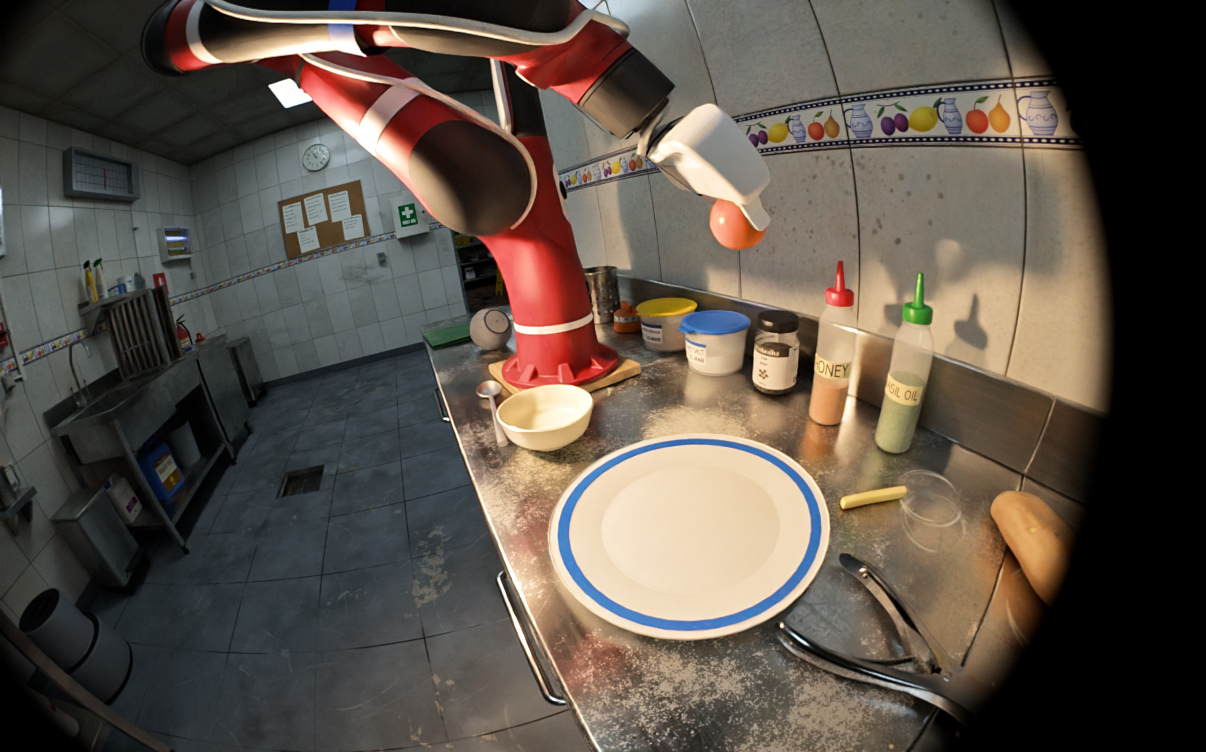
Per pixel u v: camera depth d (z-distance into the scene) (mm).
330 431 2592
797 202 453
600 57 255
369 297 3913
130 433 1164
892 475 245
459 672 843
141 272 2073
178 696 528
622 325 856
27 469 662
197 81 1559
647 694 161
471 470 466
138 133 1682
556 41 186
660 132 328
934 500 184
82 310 1295
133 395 1235
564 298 602
